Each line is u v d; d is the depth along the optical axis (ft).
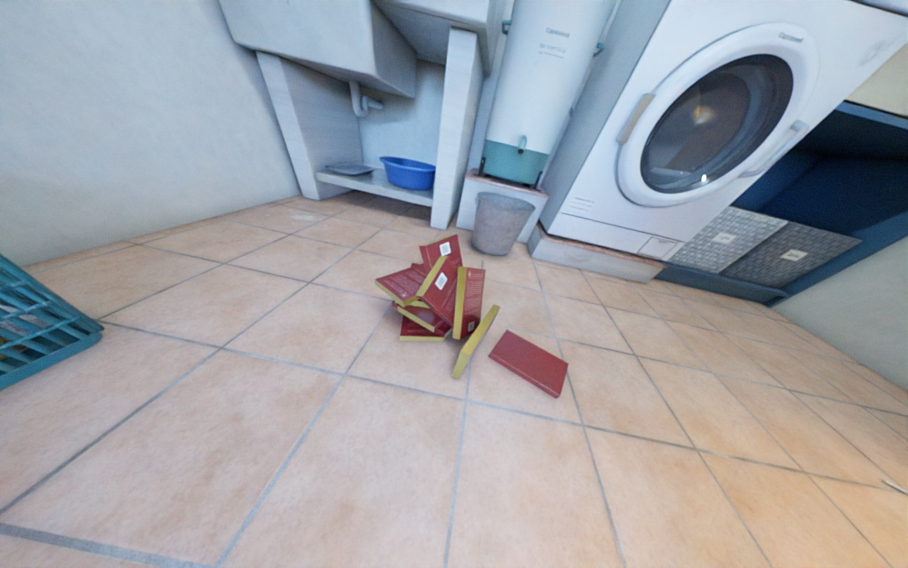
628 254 3.141
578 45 2.187
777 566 0.966
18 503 0.728
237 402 1.082
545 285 2.671
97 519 0.733
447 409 1.250
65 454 0.836
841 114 2.010
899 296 2.517
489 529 0.893
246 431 0.998
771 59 1.663
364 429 1.094
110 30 1.556
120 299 1.412
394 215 3.606
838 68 1.700
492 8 1.949
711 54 1.673
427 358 1.501
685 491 1.141
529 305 2.256
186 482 0.839
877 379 2.411
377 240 2.770
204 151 2.241
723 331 2.609
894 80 1.789
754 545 1.011
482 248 3.033
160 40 1.784
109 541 0.704
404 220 3.511
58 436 0.870
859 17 1.531
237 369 1.206
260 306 1.584
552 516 0.962
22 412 0.905
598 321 2.265
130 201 1.853
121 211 1.820
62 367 1.057
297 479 0.904
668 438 1.365
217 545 0.738
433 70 3.341
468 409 1.273
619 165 2.312
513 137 2.761
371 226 3.078
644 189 2.379
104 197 1.719
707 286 3.538
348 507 0.868
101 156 1.658
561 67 2.284
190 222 2.280
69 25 1.411
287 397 1.143
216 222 2.381
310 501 0.862
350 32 2.005
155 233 2.025
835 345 2.861
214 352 1.257
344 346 1.452
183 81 1.970
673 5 1.618
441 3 1.803
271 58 2.356
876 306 2.644
